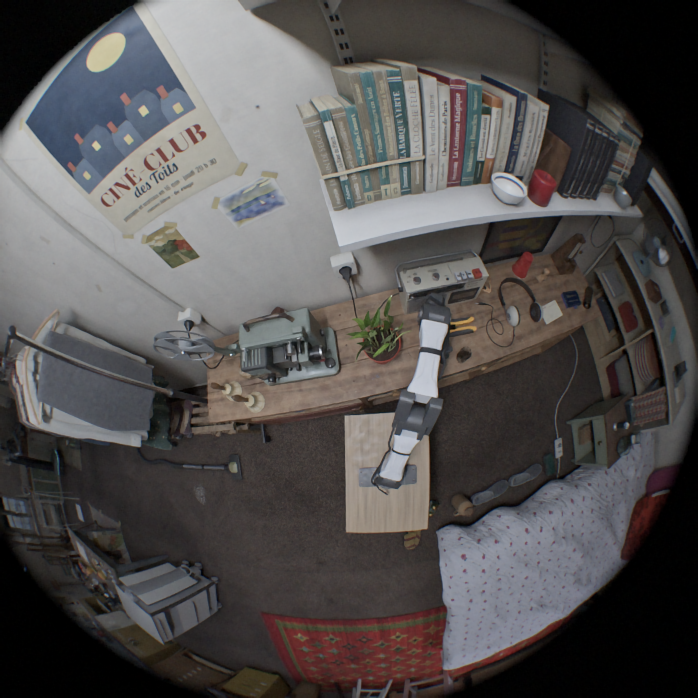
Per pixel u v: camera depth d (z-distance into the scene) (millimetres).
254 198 489
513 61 128
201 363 1357
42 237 300
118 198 356
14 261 272
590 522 421
